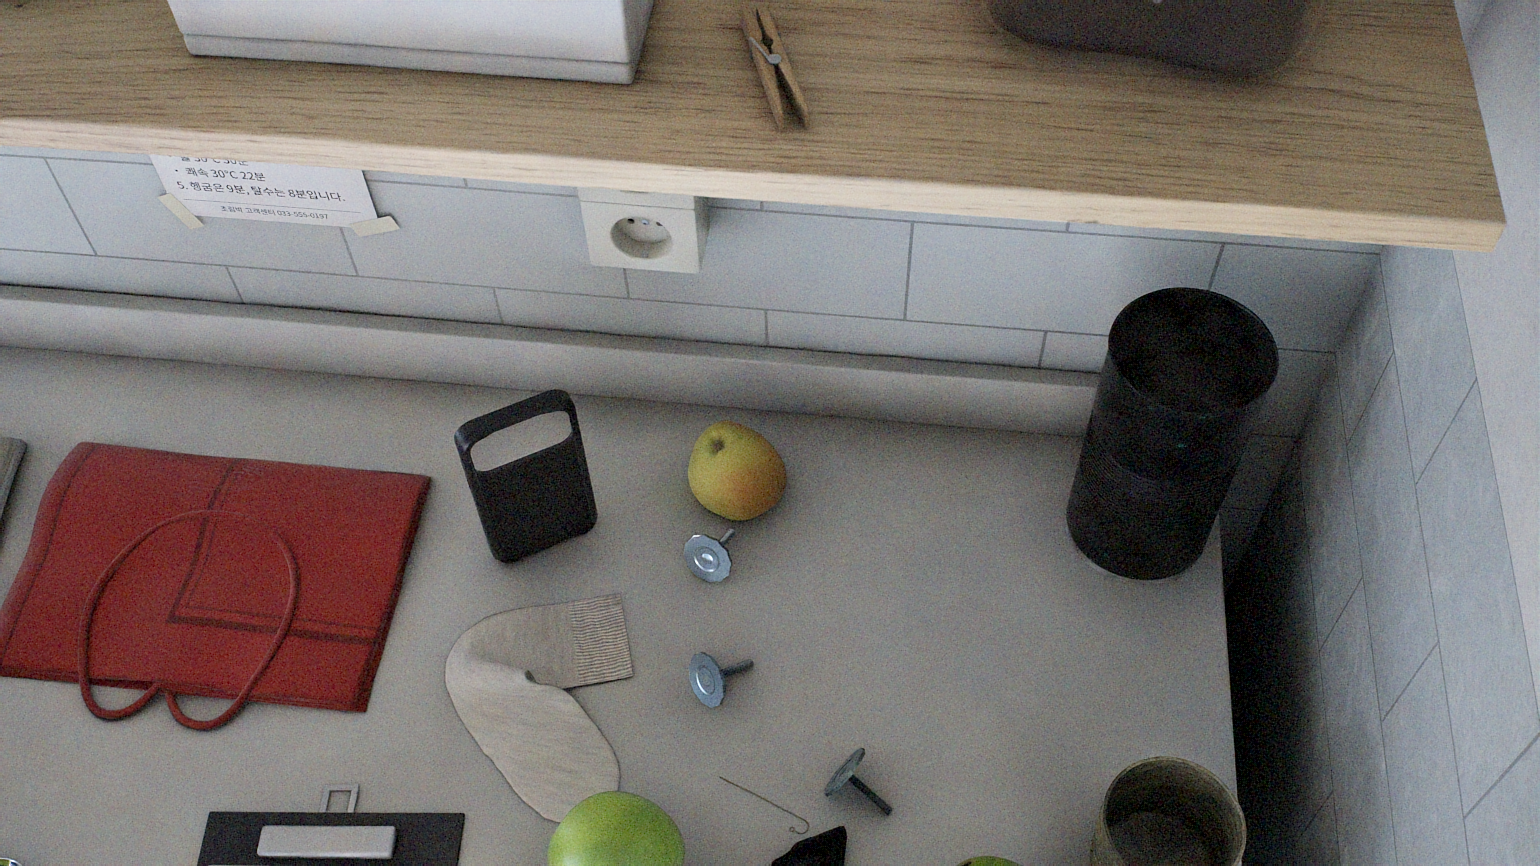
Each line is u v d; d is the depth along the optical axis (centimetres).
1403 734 84.0
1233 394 98.9
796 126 63.4
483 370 114.6
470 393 116.1
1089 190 60.9
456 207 102.7
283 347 115.2
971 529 108.0
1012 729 98.9
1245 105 63.7
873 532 108.0
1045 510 108.9
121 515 107.8
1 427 114.9
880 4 68.0
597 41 63.2
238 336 114.8
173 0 64.0
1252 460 115.3
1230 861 86.1
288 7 63.6
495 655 102.2
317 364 116.5
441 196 102.0
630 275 106.3
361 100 64.7
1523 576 69.7
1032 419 111.5
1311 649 103.8
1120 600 104.5
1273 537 116.7
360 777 97.7
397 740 99.1
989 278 102.2
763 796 96.4
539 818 95.8
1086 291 102.1
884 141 62.8
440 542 108.1
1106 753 97.8
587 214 95.5
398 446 113.2
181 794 97.1
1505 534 72.2
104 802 96.9
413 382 116.8
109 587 105.2
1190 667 101.4
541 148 62.8
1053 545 107.2
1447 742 77.3
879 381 110.0
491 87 65.1
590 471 111.6
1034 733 98.7
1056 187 61.0
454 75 65.6
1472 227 59.8
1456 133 62.5
